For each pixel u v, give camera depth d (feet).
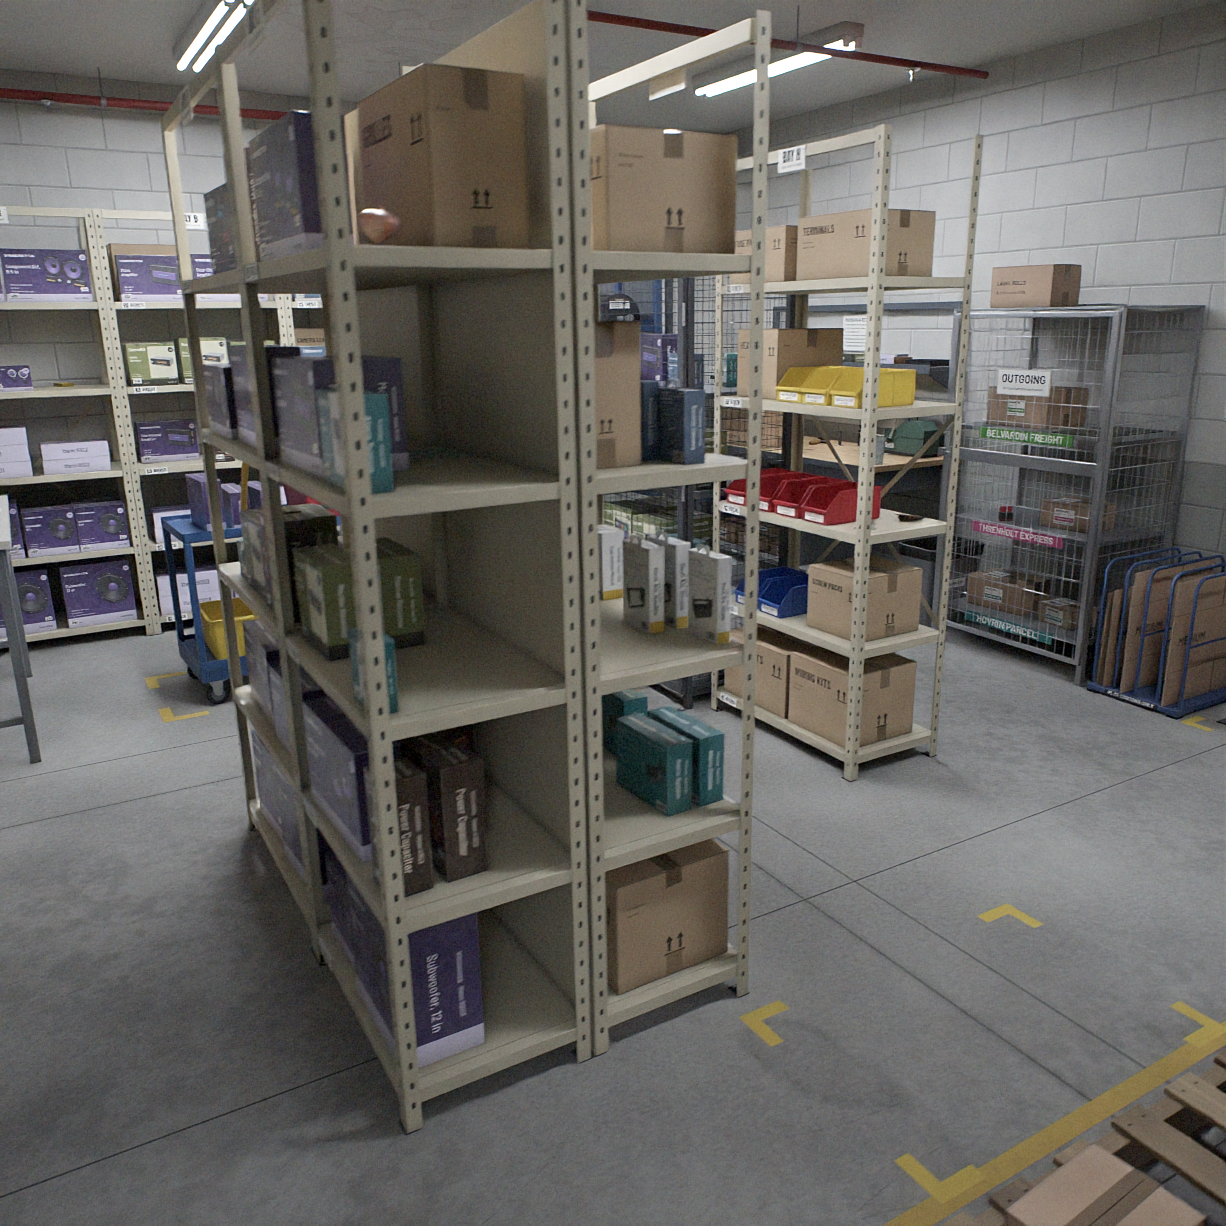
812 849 11.184
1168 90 15.445
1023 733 14.202
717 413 14.020
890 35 16.174
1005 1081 7.758
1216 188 15.064
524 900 8.790
